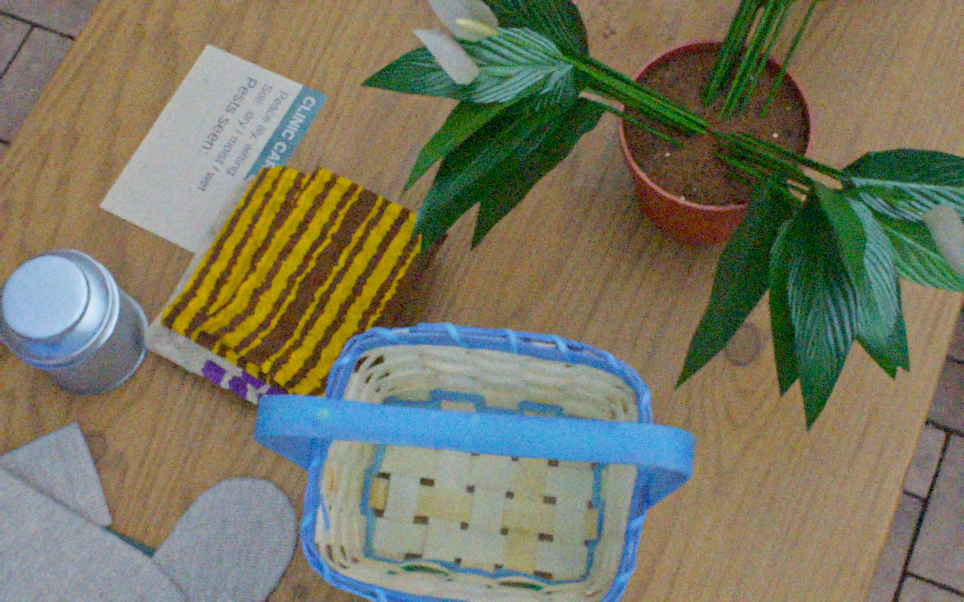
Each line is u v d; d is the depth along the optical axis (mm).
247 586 766
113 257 859
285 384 764
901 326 674
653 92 735
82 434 814
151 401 820
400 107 887
